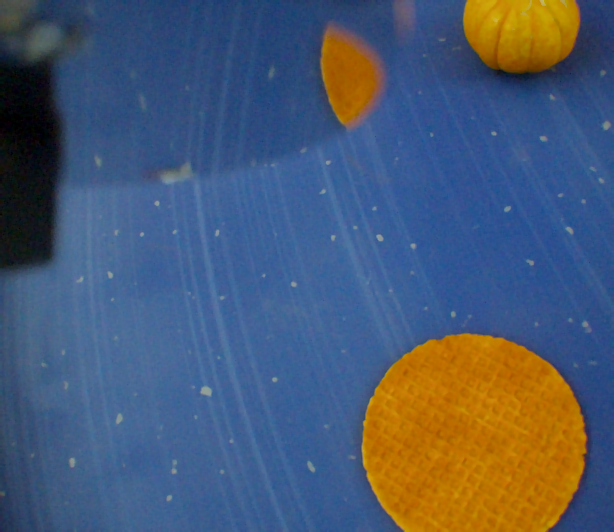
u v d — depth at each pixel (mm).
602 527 175
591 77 246
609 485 180
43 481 234
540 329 208
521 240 224
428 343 213
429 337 219
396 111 265
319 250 246
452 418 199
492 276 222
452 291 223
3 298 281
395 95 269
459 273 226
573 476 180
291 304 239
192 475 220
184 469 221
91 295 267
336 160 262
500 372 202
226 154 52
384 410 207
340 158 262
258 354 234
